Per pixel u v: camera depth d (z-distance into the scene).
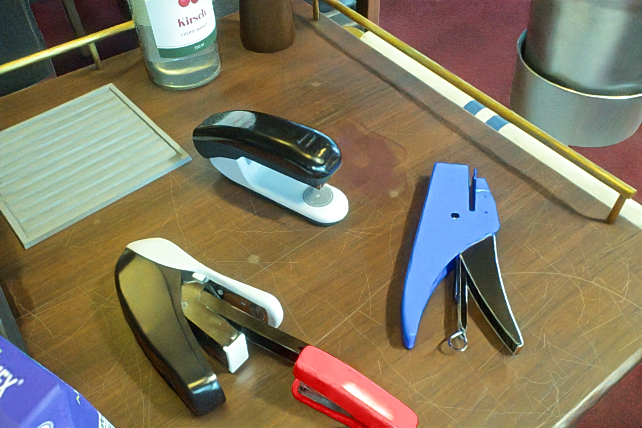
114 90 0.528
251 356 0.347
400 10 2.214
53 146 0.477
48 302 0.377
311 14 0.621
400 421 0.294
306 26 0.604
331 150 0.383
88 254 0.404
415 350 0.347
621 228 0.408
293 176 0.389
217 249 0.404
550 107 0.726
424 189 0.439
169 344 0.316
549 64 0.701
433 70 0.489
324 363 0.297
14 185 0.447
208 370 0.306
